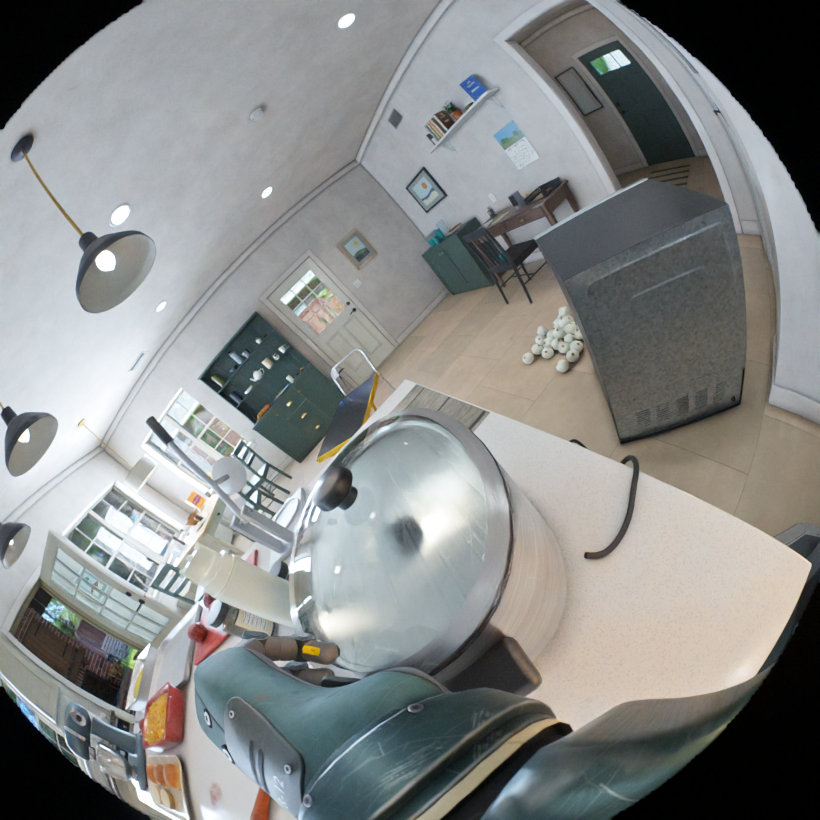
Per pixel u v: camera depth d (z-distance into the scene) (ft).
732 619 0.215
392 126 8.046
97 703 2.323
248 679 0.196
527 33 4.328
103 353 6.490
